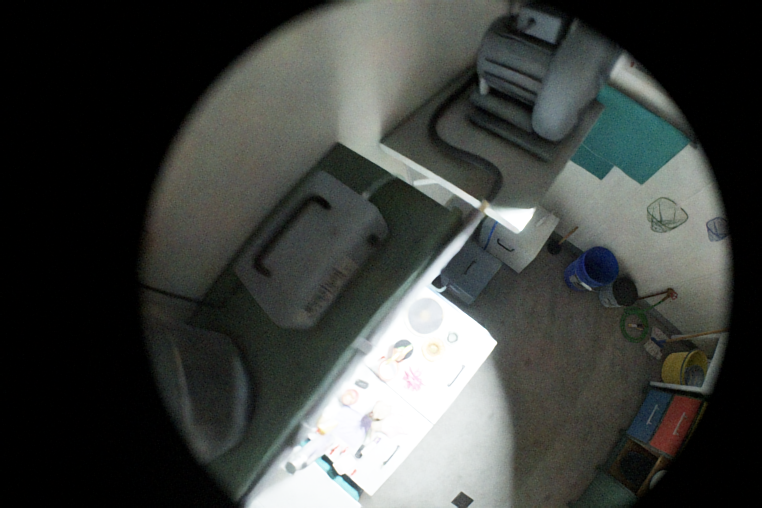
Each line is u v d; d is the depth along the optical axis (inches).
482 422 65.57
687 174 31.47
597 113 19.73
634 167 36.26
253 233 15.11
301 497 35.47
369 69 14.25
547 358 68.77
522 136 18.24
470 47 20.13
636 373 64.76
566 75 11.15
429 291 43.96
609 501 44.92
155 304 11.07
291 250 10.70
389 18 12.19
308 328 12.31
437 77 20.06
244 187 12.80
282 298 10.11
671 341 65.89
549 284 74.43
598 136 36.92
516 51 12.95
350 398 38.30
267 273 10.21
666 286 55.23
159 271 10.49
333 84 13.08
